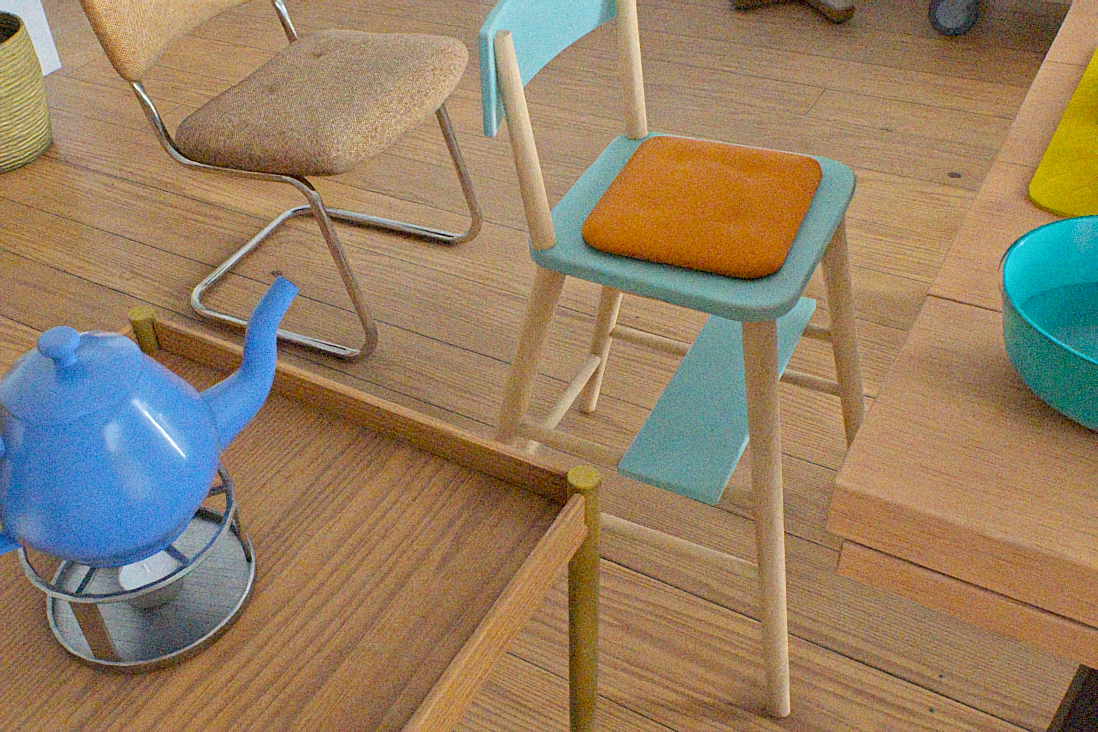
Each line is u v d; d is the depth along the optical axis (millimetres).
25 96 2585
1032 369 626
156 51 1813
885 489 627
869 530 643
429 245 2249
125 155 2678
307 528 725
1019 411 667
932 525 616
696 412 1314
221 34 3226
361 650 646
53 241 2391
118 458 562
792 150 2420
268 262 2252
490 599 666
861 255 2092
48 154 2718
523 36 1146
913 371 703
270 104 1798
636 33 1295
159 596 674
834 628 1447
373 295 2128
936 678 1377
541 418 1814
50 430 554
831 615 1464
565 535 676
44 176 2630
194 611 674
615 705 1387
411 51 1890
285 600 680
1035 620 617
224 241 2330
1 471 571
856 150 2396
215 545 625
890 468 640
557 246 1193
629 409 1812
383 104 1747
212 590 686
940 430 660
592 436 1770
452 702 598
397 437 780
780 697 1334
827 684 1384
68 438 554
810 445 1712
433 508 729
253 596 684
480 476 748
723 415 1306
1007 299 631
